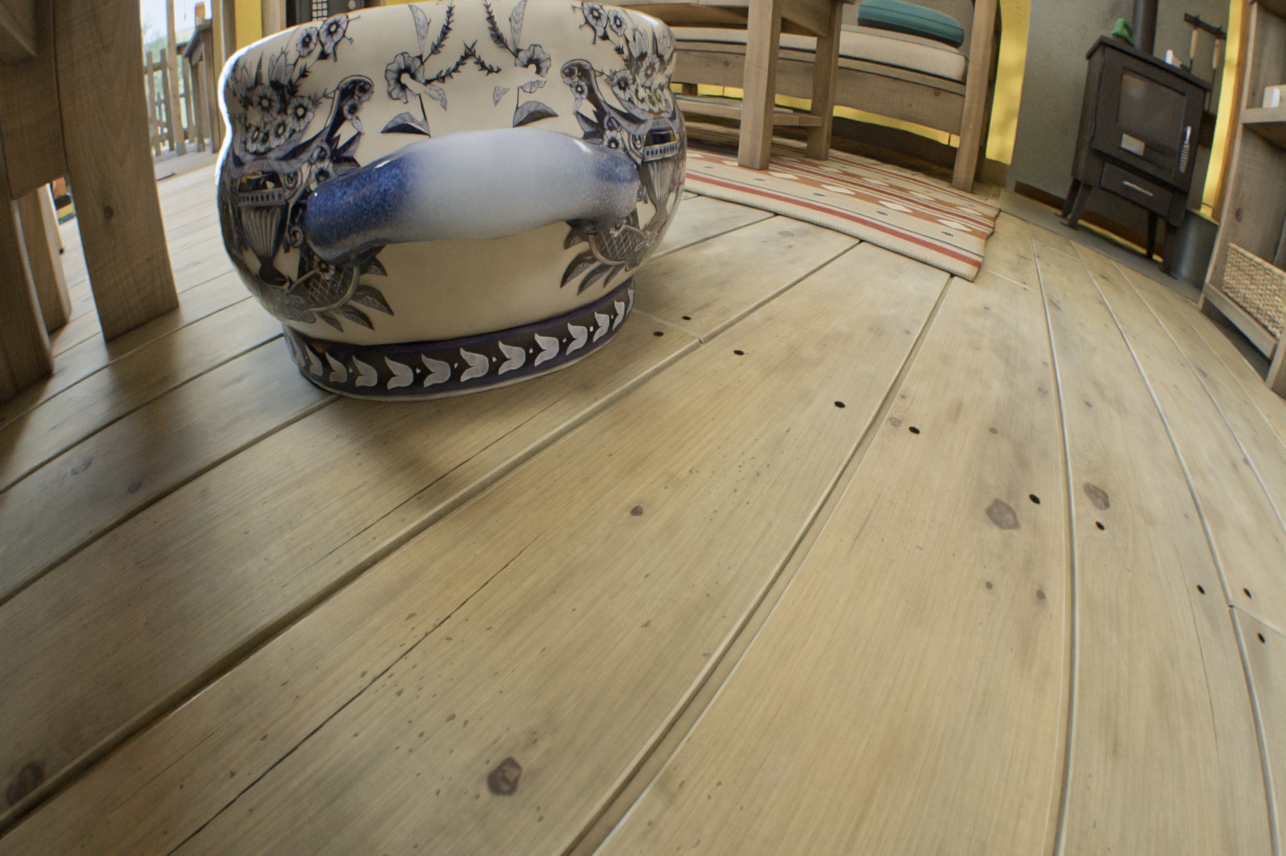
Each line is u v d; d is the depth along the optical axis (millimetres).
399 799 131
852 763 149
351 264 215
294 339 304
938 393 351
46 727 100
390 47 195
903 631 192
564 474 261
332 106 203
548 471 262
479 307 271
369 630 178
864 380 358
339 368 289
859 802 139
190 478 232
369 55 194
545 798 139
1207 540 229
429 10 197
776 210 753
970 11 1659
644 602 202
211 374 319
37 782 83
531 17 216
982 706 161
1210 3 934
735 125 2256
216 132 2445
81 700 116
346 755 138
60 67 230
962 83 1427
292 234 216
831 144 2046
